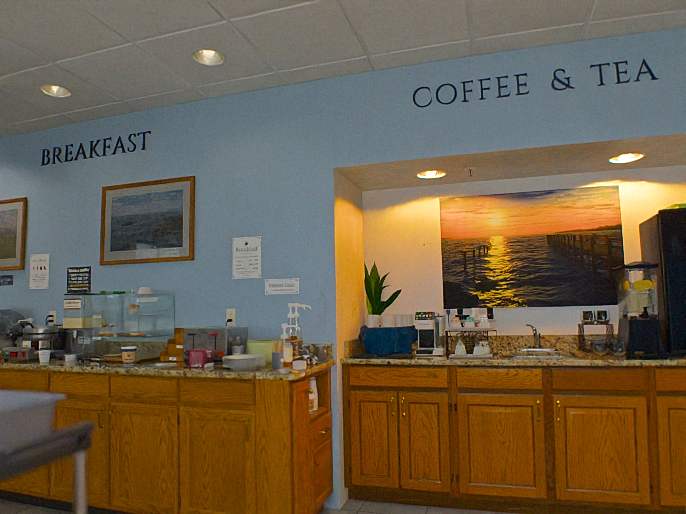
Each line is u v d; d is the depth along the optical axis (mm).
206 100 3435
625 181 3228
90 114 3625
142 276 3470
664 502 2470
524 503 2760
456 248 3489
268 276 3175
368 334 3163
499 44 2765
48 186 3820
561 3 2367
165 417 2604
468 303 3432
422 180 3469
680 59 2558
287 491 2343
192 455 2533
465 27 2590
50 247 3758
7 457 1028
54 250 3743
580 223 3257
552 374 2693
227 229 3294
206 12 2402
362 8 2408
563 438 2646
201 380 2554
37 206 3838
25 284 3807
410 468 2883
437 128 2928
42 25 2439
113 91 3254
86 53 2754
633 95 2617
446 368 2870
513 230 3384
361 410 3003
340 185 3227
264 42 2707
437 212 3588
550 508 2717
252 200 3257
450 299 3471
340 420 2998
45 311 3720
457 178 3428
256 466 2402
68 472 2762
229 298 3246
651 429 2538
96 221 3639
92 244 3632
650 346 2640
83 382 2778
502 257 3391
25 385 2911
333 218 3076
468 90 2875
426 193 3624
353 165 3068
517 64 2818
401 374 2941
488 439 2764
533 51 2797
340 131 3112
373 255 3704
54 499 2895
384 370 2974
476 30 2618
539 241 3327
